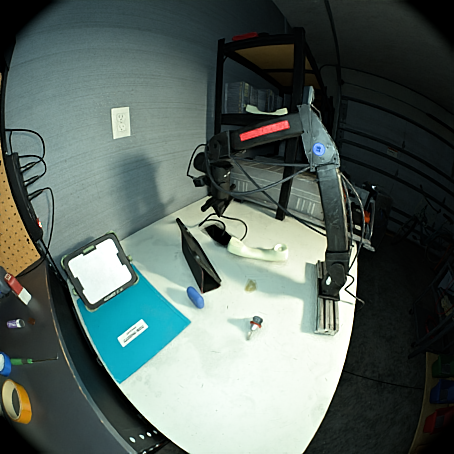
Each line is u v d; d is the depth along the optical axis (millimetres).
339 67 1052
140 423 140
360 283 1345
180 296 424
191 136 725
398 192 1881
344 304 396
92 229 490
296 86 443
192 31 375
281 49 451
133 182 580
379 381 532
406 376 443
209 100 699
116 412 122
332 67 1544
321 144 243
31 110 136
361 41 596
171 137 638
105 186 484
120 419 111
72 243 428
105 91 315
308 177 796
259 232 691
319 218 740
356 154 2124
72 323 263
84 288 318
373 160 1972
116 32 180
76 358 164
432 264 1432
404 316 911
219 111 677
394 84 1025
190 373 259
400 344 704
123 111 408
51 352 123
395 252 1742
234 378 256
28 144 182
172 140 649
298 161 1203
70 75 179
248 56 581
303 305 407
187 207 856
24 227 226
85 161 383
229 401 213
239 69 731
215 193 495
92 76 243
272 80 933
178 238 636
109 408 118
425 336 511
